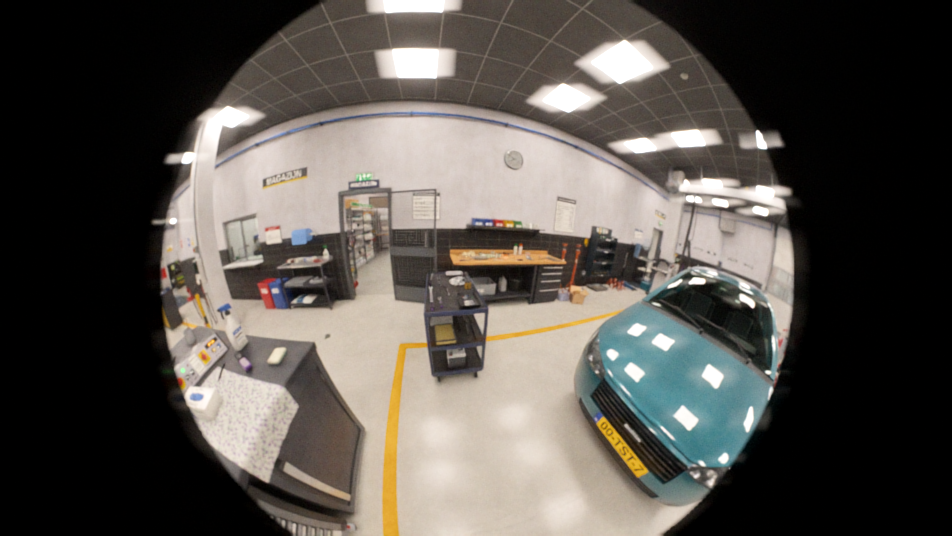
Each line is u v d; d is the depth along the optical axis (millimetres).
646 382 712
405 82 1678
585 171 3440
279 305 2307
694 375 551
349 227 4563
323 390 671
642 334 1050
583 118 2324
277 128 1505
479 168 2951
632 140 2436
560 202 3544
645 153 2705
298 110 1438
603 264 4499
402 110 2230
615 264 4676
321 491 289
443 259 3365
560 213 3633
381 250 7993
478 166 2934
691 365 618
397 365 1773
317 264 2349
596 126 2451
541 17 561
